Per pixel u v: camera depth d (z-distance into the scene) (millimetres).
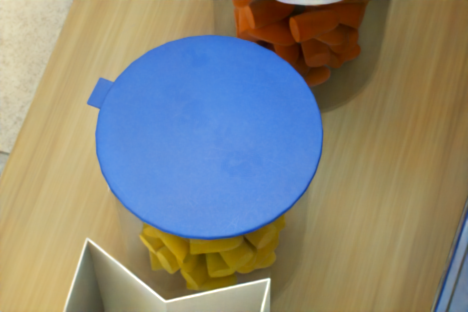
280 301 639
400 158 673
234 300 452
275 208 535
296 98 558
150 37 704
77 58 698
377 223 657
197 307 450
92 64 697
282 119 554
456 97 689
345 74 695
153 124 553
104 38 704
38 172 669
